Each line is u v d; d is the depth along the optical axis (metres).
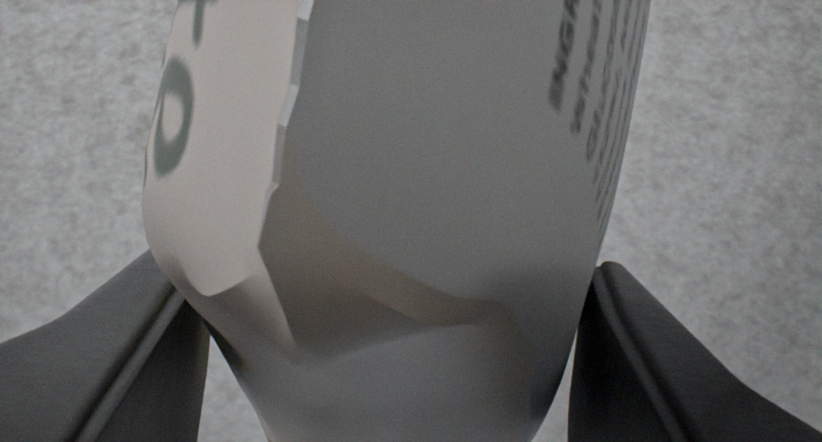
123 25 0.395
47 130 0.376
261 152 0.075
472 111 0.079
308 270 0.068
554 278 0.095
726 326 0.347
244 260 0.074
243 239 0.074
